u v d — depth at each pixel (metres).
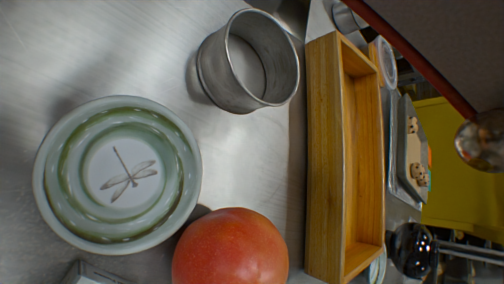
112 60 0.136
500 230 0.797
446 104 1.108
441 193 1.070
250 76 0.219
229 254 0.113
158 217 0.138
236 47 0.209
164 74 0.160
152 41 0.155
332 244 0.226
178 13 0.170
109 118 0.123
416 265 0.378
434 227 2.008
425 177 0.599
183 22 0.173
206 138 0.181
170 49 0.164
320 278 0.231
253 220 0.137
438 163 1.103
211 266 0.110
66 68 0.118
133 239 0.122
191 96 0.174
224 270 0.108
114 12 0.138
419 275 0.383
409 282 0.545
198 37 0.182
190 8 0.178
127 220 0.127
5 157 0.098
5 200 0.096
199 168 0.149
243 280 0.107
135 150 0.136
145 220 0.134
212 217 0.138
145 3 0.152
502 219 0.863
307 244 0.251
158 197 0.143
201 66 0.177
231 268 0.109
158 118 0.139
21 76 0.104
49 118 0.112
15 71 0.102
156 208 0.140
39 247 0.104
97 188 0.119
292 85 0.199
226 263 0.110
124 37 0.142
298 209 0.254
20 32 0.104
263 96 0.229
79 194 0.112
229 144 0.196
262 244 0.124
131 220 0.129
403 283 0.507
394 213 0.521
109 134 0.125
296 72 0.200
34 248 0.102
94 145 0.120
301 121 0.270
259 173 0.217
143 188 0.137
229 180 0.193
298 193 0.256
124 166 0.130
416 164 0.556
